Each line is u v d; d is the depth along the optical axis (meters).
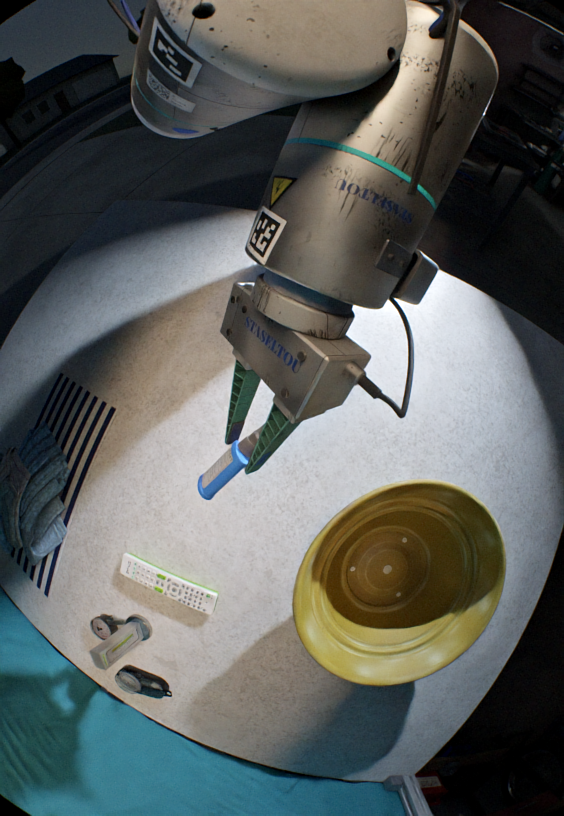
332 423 0.487
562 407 0.478
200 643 0.382
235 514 0.450
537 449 0.456
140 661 0.363
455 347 0.522
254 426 0.490
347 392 0.191
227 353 0.530
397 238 0.114
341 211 0.103
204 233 0.633
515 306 1.486
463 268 1.569
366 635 0.333
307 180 0.100
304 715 0.329
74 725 0.188
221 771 0.231
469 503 0.325
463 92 0.055
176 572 0.421
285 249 0.121
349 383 0.182
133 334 0.553
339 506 0.449
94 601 0.398
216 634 0.388
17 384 0.537
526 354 0.516
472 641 0.258
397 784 0.205
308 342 0.152
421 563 0.410
